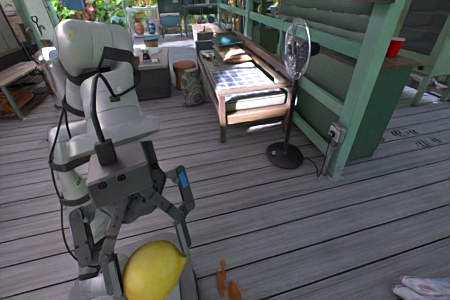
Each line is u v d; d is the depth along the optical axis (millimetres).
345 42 1264
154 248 239
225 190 1462
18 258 1121
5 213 1353
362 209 1312
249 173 1589
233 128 2100
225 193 1441
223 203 1374
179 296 740
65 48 264
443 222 1228
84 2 5547
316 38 1524
